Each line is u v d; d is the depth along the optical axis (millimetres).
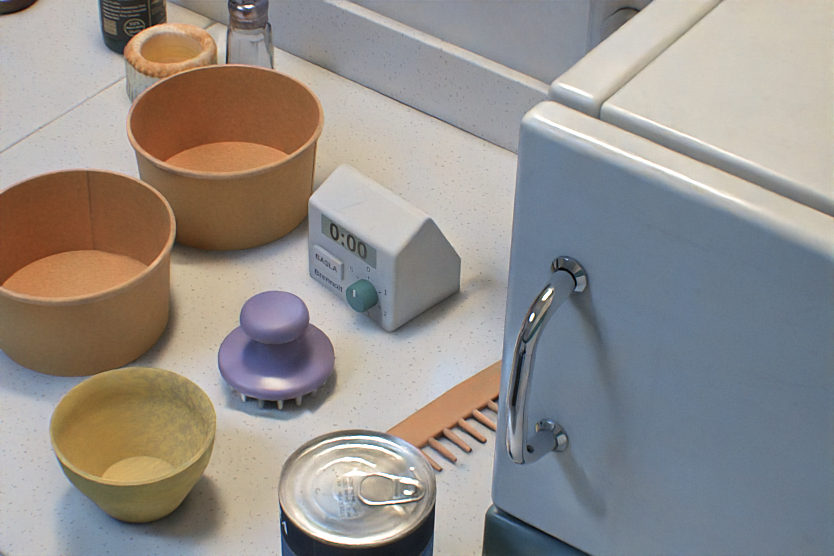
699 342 794
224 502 1063
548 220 812
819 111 798
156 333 1173
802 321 749
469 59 1348
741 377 789
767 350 771
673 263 778
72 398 1047
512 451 850
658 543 886
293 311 1116
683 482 850
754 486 821
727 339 782
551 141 785
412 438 1105
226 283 1232
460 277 1244
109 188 1211
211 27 1512
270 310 1115
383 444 953
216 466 1087
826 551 814
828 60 835
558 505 919
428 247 1174
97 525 1043
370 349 1180
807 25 862
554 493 916
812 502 803
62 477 1074
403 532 897
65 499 1059
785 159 765
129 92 1408
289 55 1477
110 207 1220
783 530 825
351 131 1387
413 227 1156
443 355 1177
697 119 788
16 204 1197
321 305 1215
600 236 797
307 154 1248
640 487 872
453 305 1219
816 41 849
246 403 1134
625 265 797
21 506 1052
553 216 809
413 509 915
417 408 1135
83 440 1059
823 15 871
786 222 732
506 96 1341
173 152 1338
